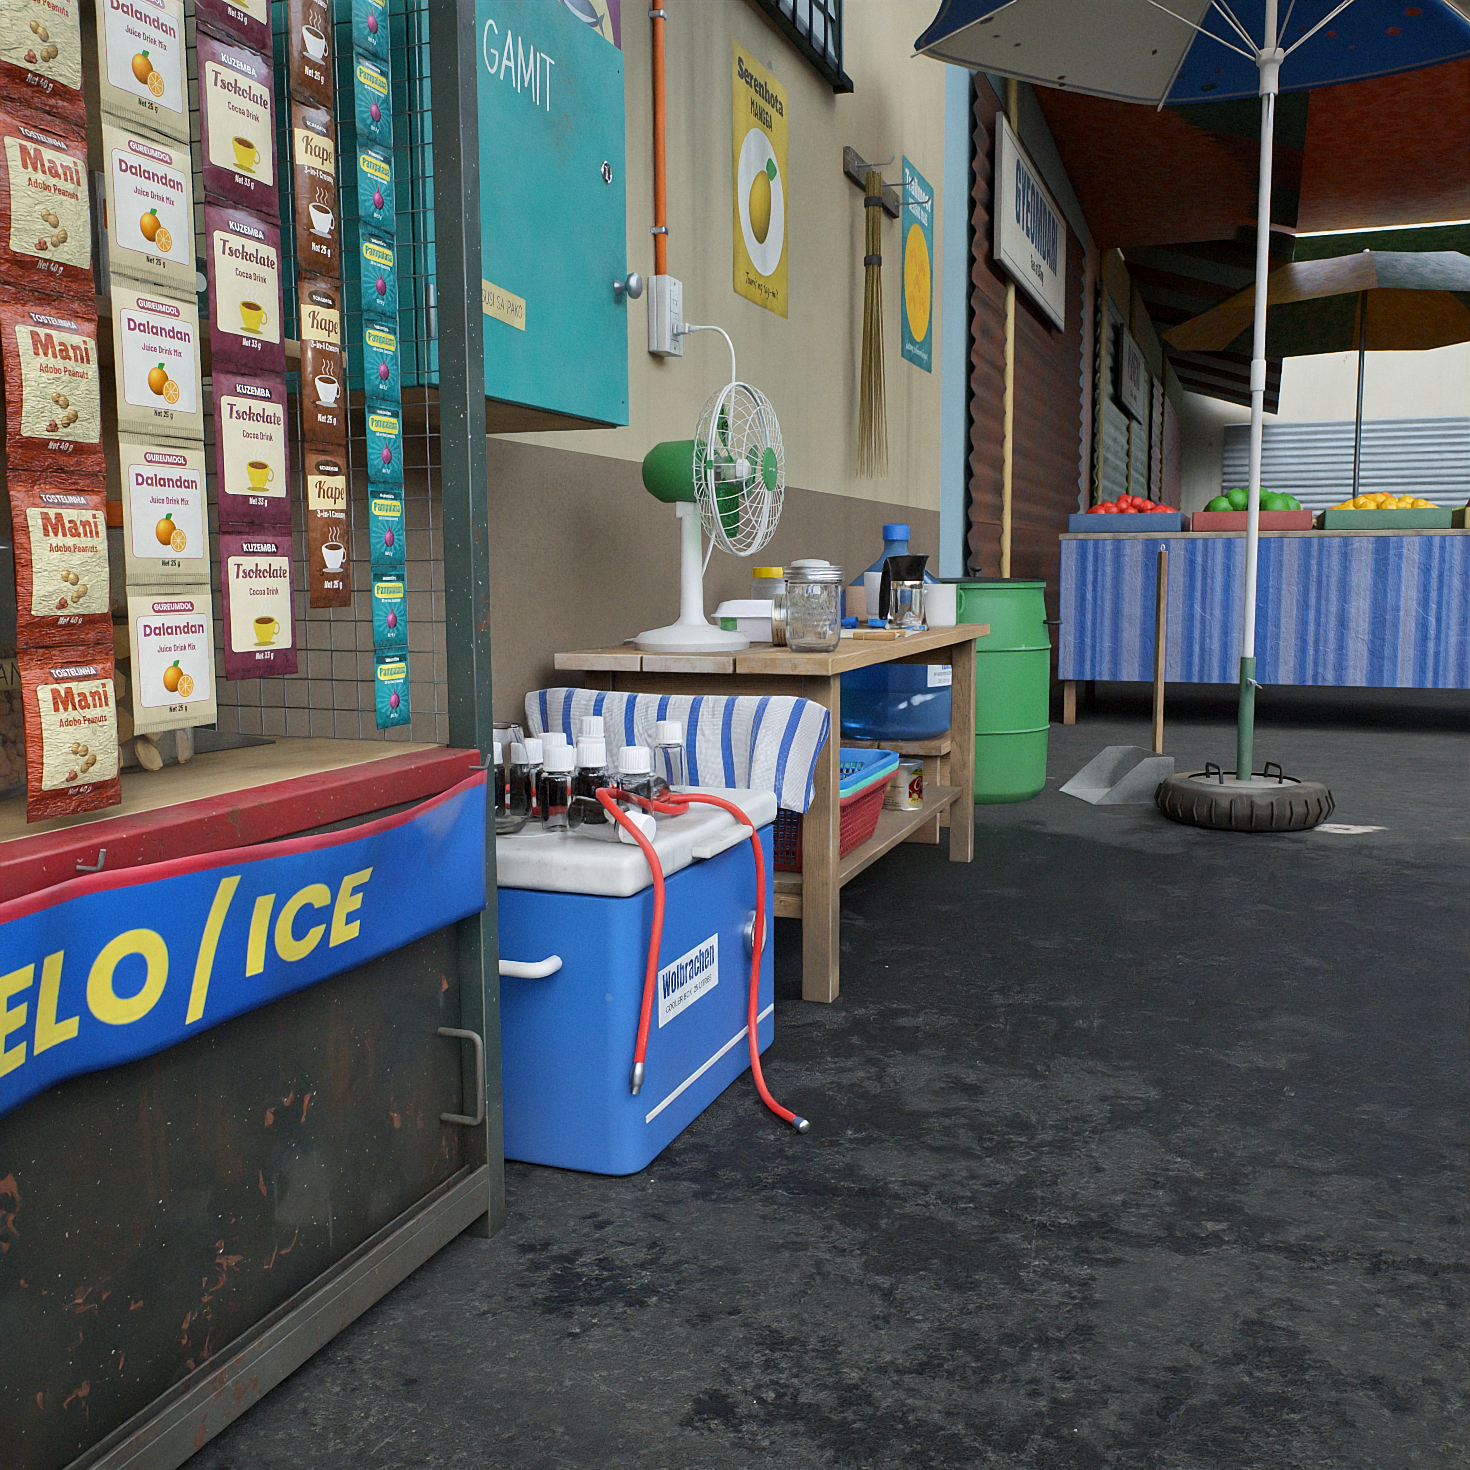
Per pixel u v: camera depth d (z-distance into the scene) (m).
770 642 2.285
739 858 1.680
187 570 0.965
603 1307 1.189
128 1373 0.919
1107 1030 1.891
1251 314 8.925
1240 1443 1.001
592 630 2.230
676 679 2.051
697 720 1.896
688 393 2.565
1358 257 7.658
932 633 2.571
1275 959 2.227
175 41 0.935
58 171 0.840
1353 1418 1.030
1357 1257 1.269
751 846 1.719
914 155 4.098
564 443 2.119
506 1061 1.459
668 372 2.476
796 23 2.896
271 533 1.046
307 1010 1.081
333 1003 1.112
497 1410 1.044
